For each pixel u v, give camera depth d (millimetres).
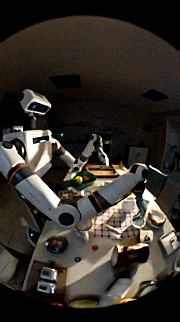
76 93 2171
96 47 471
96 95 2280
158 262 115
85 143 2719
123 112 2907
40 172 478
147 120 2913
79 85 1657
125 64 727
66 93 2138
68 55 641
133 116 2922
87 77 1310
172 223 678
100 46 443
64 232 377
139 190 305
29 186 243
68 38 294
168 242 186
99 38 293
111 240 329
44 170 526
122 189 278
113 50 480
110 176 973
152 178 1045
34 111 402
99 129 3156
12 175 233
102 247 296
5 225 802
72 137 3278
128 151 3025
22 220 1018
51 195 273
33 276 97
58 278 124
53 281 103
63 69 999
